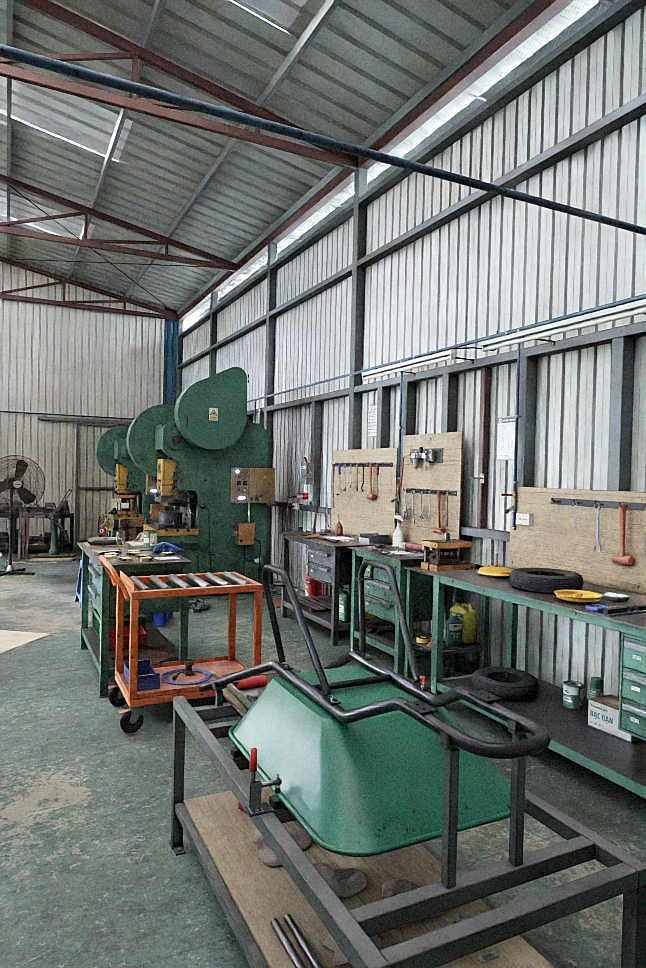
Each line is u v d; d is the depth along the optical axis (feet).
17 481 27.718
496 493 15.340
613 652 12.332
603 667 12.582
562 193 13.629
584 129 12.706
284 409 27.161
